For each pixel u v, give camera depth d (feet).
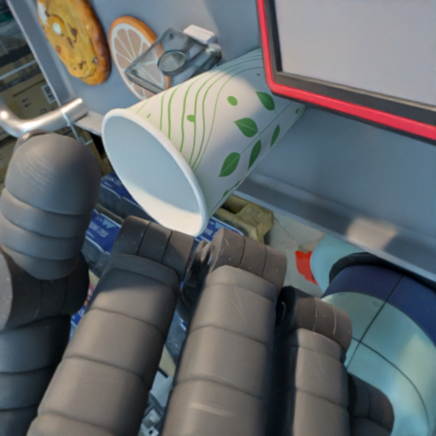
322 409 0.238
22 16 1.365
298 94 0.536
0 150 7.324
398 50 0.381
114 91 1.343
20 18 1.362
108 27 1.128
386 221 0.844
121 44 1.093
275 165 0.986
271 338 0.242
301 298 0.285
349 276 1.304
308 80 0.508
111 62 1.238
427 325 1.111
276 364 0.266
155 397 12.080
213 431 0.195
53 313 0.239
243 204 6.519
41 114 7.675
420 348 1.075
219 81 0.674
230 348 0.226
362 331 1.111
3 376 0.221
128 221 0.272
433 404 1.052
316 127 0.819
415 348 1.072
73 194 0.216
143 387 0.211
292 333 0.273
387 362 1.051
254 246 0.283
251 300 0.251
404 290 1.168
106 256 6.533
